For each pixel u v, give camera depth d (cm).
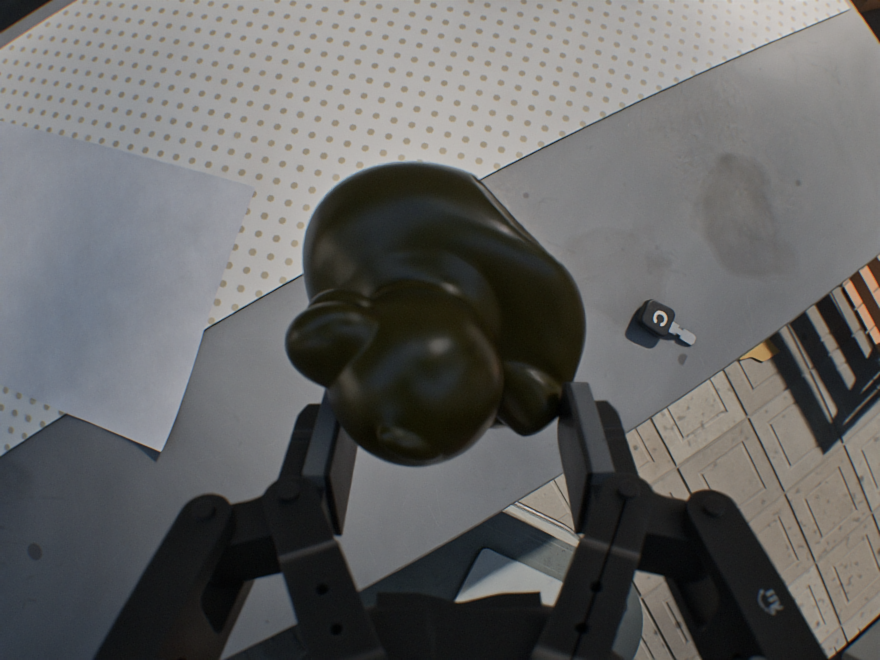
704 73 49.7
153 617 10.1
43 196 44.7
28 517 42.2
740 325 47.3
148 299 44.4
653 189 48.1
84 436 43.3
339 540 43.7
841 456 123.0
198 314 44.5
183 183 45.5
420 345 13.1
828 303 126.5
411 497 44.4
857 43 51.7
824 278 48.3
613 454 14.4
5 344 43.2
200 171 45.8
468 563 86.8
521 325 16.3
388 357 13.0
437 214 15.4
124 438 43.5
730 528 11.6
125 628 9.9
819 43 51.2
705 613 12.0
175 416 43.6
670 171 48.3
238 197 45.6
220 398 44.3
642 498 12.5
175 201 45.3
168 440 43.7
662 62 49.2
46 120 45.5
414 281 15.4
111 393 43.5
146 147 45.7
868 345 126.2
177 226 45.1
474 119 47.5
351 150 46.6
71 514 42.5
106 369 43.6
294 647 112.1
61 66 46.0
